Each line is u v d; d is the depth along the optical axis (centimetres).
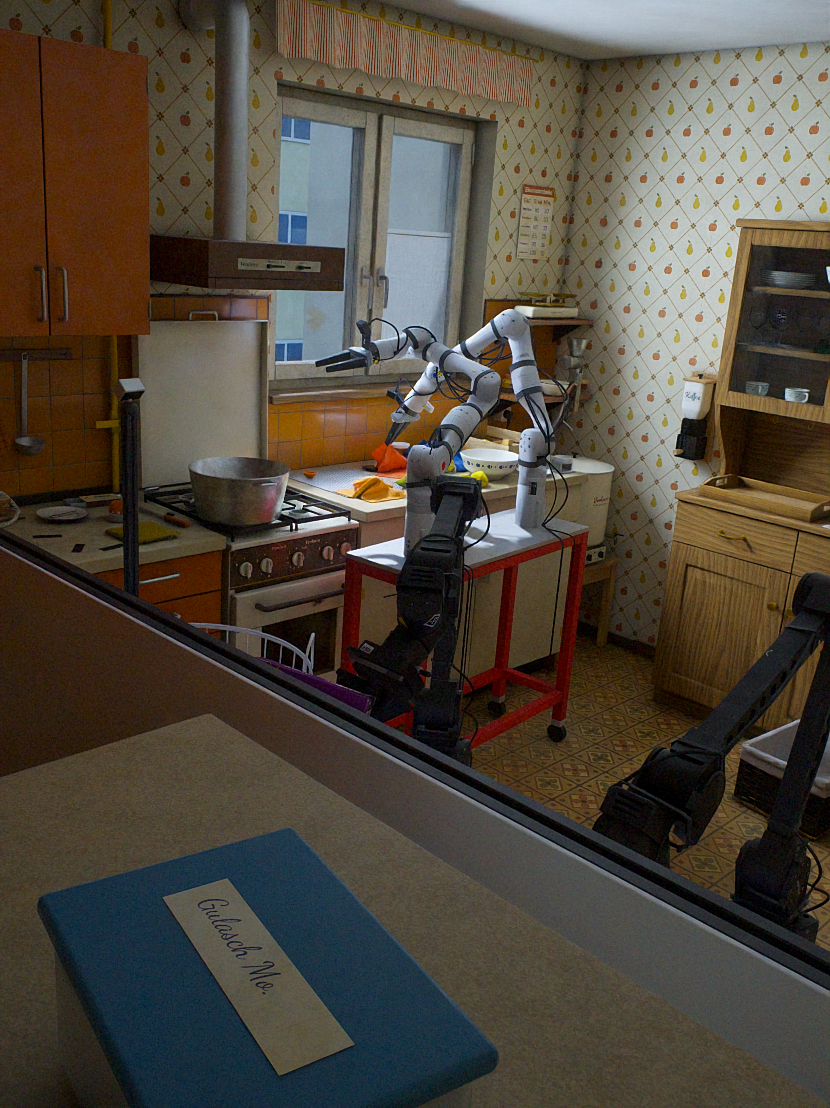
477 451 404.4
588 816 333.1
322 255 312.3
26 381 303.3
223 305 346.2
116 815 57.2
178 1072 30.6
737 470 416.0
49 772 61.1
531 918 51.0
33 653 138.1
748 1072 42.3
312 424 386.6
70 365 314.1
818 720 142.6
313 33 335.9
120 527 298.9
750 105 392.9
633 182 433.8
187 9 305.5
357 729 95.9
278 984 34.5
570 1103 40.1
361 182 386.2
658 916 73.5
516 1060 42.0
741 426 408.8
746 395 382.5
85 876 51.7
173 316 334.2
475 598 389.7
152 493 337.1
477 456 404.4
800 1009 66.8
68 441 320.2
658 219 428.3
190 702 112.5
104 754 63.6
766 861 143.2
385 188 393.9
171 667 114.0
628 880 75.8
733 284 379.0
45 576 131.7
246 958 35.6
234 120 303.7
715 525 385.3
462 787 87.1
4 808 57.1
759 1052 69.6
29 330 268.1
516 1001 45.3
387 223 399.1
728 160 402.7
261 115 338.0
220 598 304.4
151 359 327.6
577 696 421.8
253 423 360.9
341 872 53.5
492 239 428.7
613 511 468.4
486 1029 43.6
